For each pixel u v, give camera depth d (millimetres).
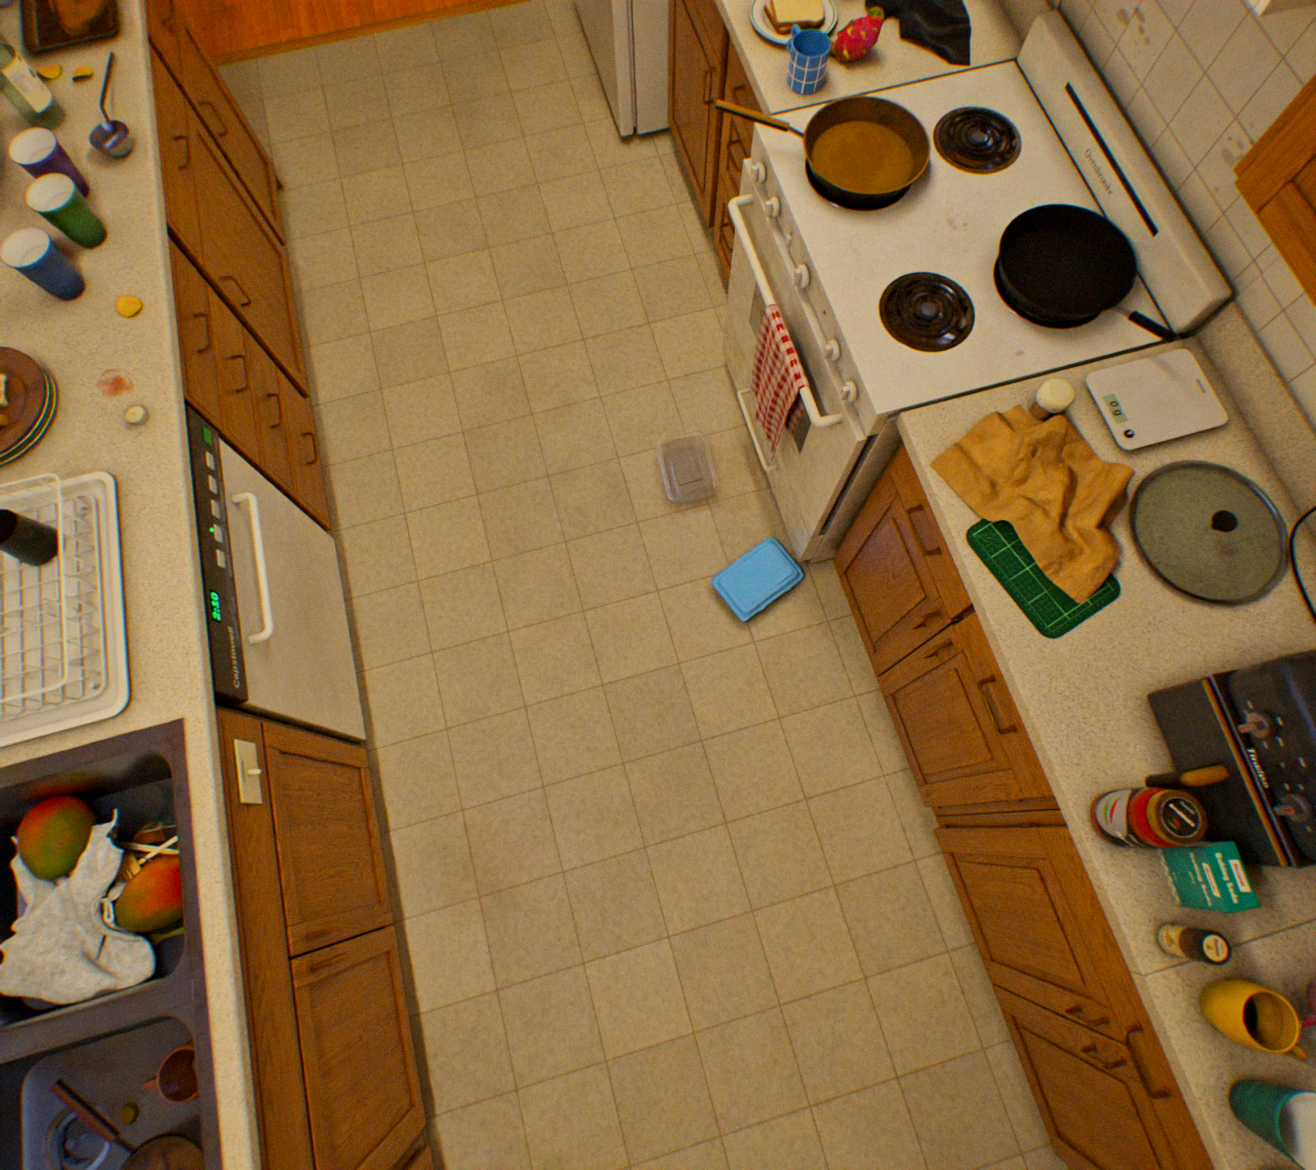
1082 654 1322
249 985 1243
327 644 1976
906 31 1759
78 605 1360
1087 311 1518
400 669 2250
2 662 1329
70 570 1381
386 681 2240
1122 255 1524
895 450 1667
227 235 2079
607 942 2020
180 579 1377
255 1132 1134
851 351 1514
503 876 2072
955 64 1746
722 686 2228
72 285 1538
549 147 2860
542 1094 1913
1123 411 1447
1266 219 998
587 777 2151
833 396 1630
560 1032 1955
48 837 1307
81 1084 1296
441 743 2183
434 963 2007
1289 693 1008
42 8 1822
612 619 2293
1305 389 1340
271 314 2265
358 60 3004
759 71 1746
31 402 1445
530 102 2930
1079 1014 1468
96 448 1460
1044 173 1648
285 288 2465
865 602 2045
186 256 1809
